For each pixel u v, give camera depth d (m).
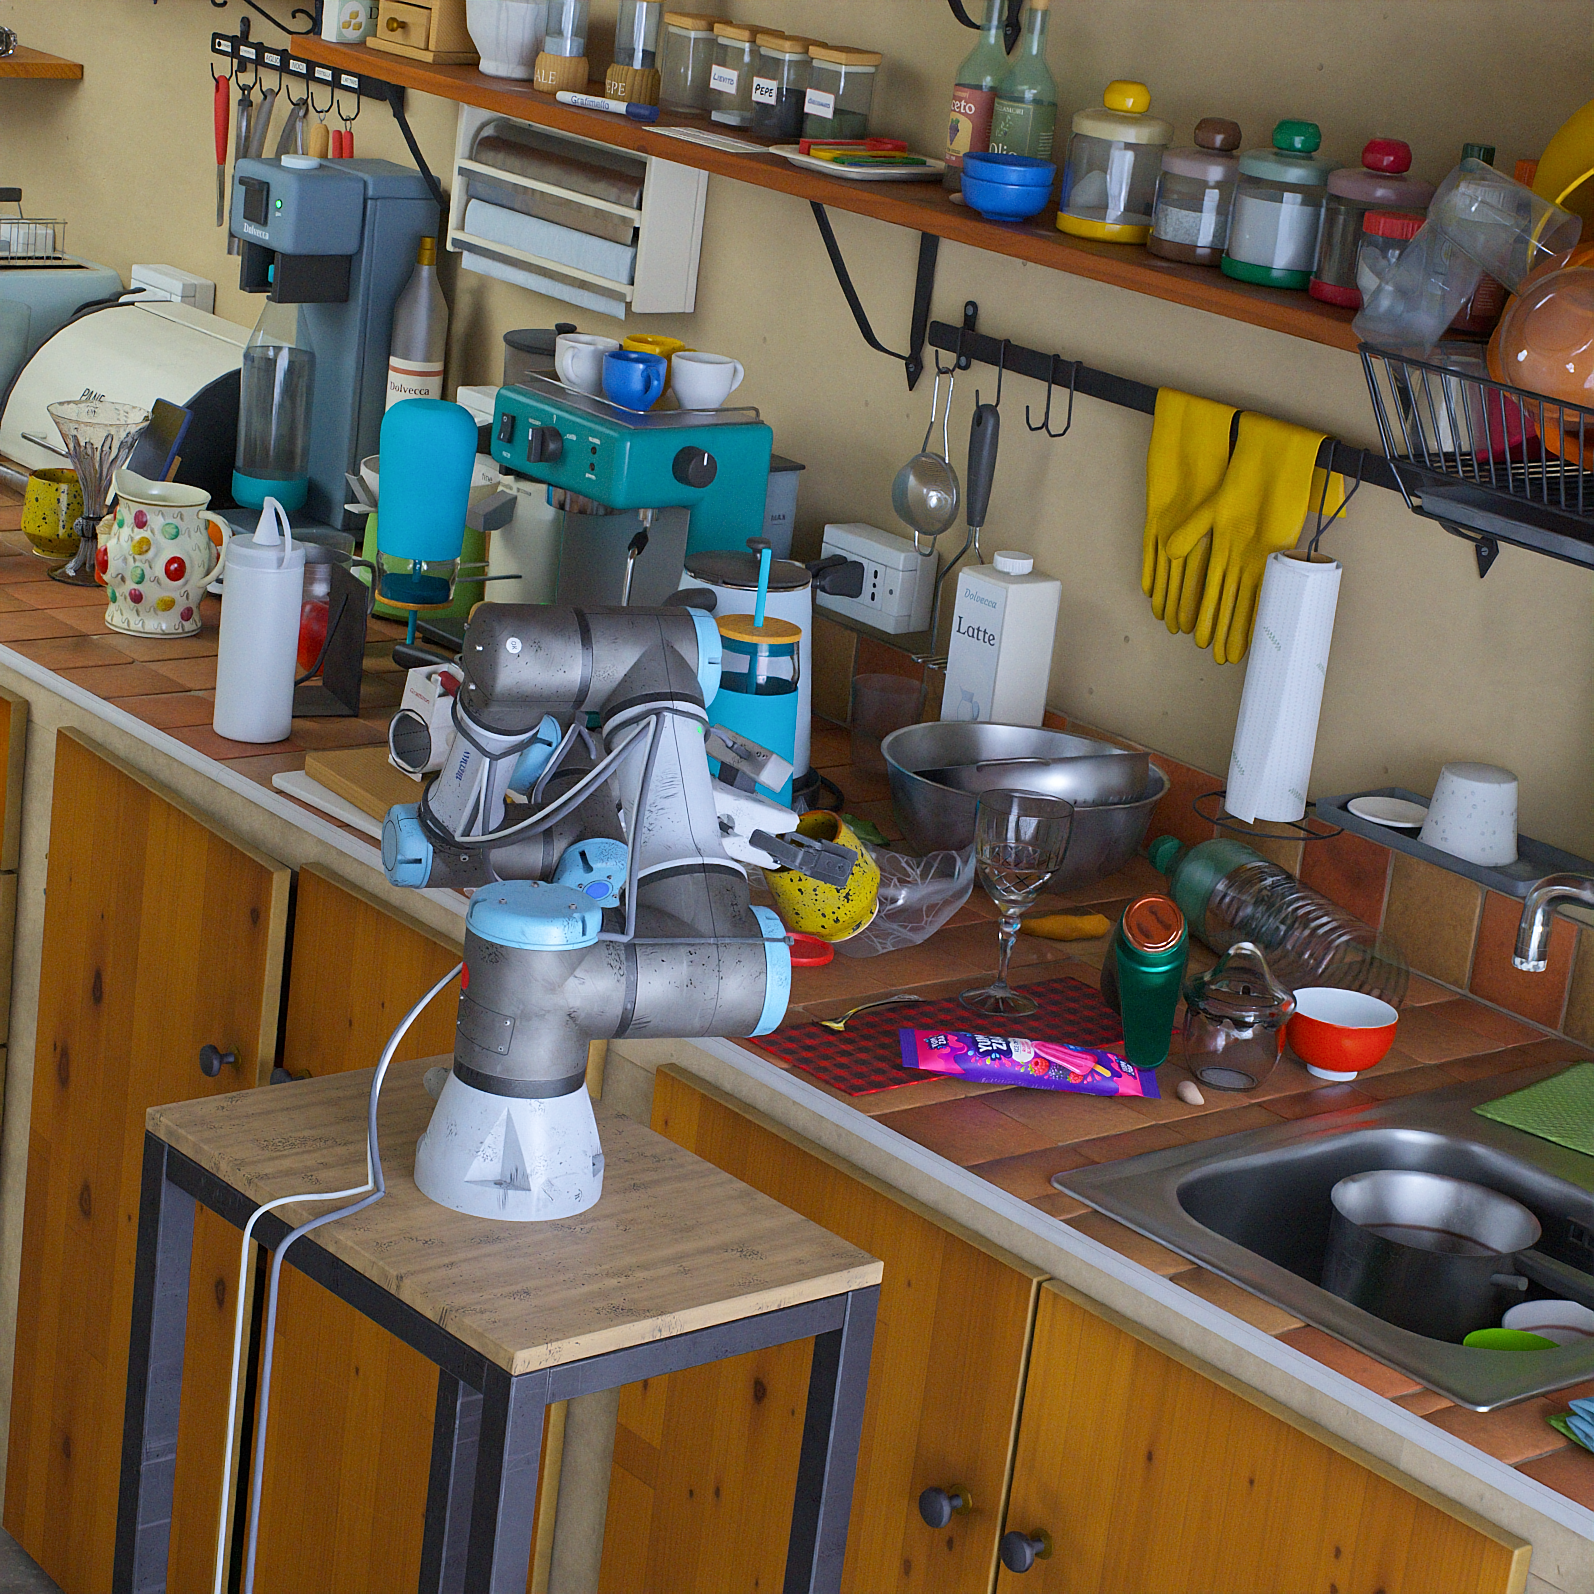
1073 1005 3.059
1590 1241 2.794
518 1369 2.323
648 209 3.863
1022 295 3.562
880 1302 2.746
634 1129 2.690
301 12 4.400
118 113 4.796
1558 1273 2.645
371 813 3.299
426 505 3.731
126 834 3.502
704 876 2.556
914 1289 2.715
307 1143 2.595
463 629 3.904
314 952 3.290
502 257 4.055
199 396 4.273
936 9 3.615
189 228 4.692
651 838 2.584
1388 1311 2.726
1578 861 3.111
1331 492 3.269
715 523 3.665
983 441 3.540
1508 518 2.761
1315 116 3.261
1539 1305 2.738
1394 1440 2.400
